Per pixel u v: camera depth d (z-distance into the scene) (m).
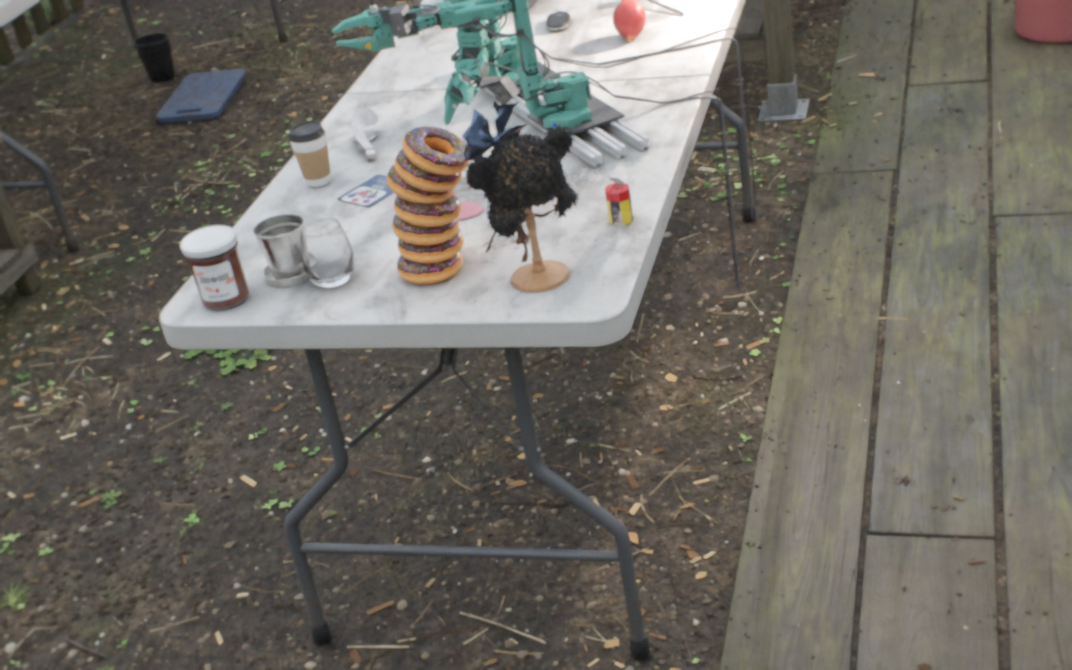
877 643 2.633
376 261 2.501
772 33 4.454
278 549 3.115
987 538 2.833
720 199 4.171
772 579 2.808
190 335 2.416
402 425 3.437
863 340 3.453
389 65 3.285
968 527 2.858
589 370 3.518
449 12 2.667
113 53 5.982
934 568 2.774
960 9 5.077
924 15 5.086
